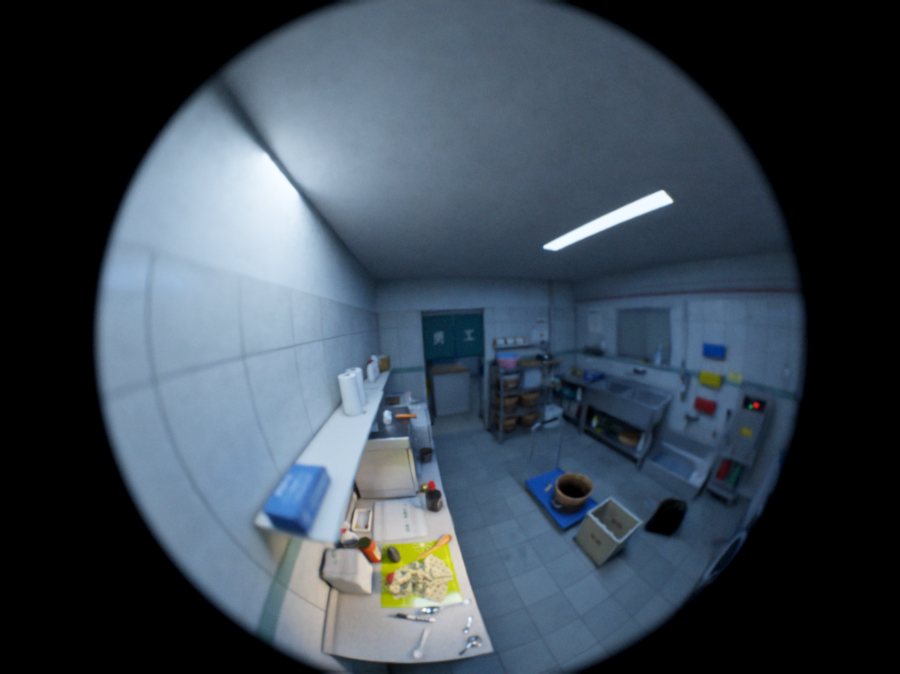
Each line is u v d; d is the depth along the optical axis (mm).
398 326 2825
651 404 1785
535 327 3263
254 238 388
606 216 884
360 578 359
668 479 1039
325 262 993
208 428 204
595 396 2381
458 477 2135
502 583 747
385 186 742
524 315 3206
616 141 339
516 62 160
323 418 846
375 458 947
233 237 297
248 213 331
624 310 2365
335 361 1121
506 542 1153
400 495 994
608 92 157
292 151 367
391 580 410
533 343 3058
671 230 784
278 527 238
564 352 3447
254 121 162
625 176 506
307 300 793
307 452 590
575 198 803
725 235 431
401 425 1108
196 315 208
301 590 181
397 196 841
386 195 817
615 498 1261
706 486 581
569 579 621
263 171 325
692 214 498
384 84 230
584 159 498
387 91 257
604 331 2772
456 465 2375
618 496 1267
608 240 1275
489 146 524
